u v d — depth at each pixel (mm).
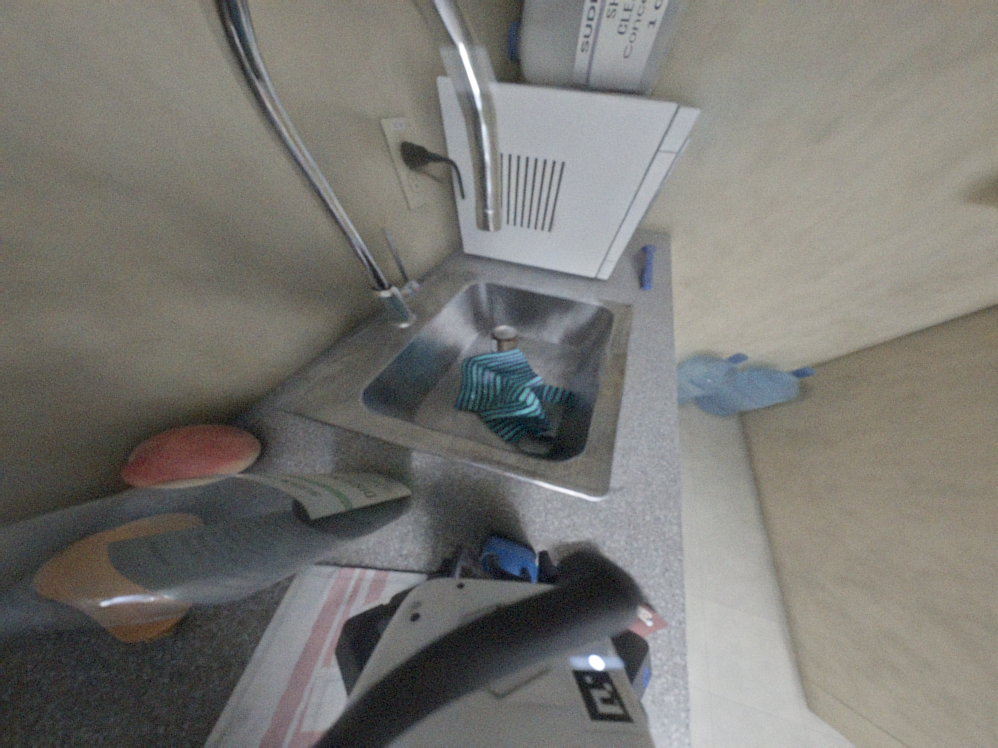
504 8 416
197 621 181
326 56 231
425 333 408
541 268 556
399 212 384
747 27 416
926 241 607
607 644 88
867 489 778
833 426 930
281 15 196
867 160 514
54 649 169
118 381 195
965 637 543
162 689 161
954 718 519
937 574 605
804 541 872
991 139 452
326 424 285
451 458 267
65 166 144
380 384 348
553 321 559
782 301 853
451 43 116
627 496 258
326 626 183
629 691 72
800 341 990
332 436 277
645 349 406
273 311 277
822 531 837
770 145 531
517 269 545
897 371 824
